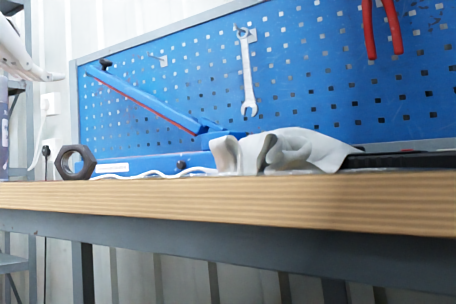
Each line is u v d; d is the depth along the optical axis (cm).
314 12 95.9
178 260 136.5
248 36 104.2
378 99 98.3
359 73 87.8
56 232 59.2
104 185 46.3
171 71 125.9
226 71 111.7
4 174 80.1
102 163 129.2
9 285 211.8
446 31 77.6
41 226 62.1
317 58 94.5
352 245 31.5
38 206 55.5
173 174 108.5
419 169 62.5
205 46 117.5
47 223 61.0
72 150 64.6
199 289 127.7
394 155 64.9
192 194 37.5
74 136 156.8
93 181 47.8
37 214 63.1
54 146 167.4
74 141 156.5
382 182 26.8
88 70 141.9
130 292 150.8
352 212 27.9
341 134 89.4
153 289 140.9
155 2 154.5
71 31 192.1
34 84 211.8
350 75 89.1
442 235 24.3
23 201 58.4
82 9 187.4
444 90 77.1
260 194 32.8
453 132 75.6
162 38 129.7
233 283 121.4
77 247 142.3
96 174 130.9
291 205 30.9
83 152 63.6
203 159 102.0
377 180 27.0
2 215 70.9
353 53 89.0
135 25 158.8
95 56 152.5
